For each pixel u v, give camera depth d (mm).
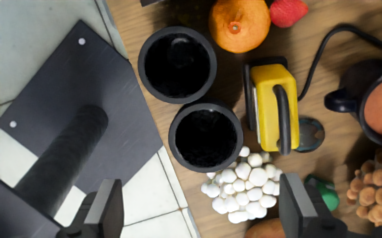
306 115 595
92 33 1448
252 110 538
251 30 492
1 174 1632
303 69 575
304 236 136
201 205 642
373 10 550
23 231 729
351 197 576
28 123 1552
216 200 567
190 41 554
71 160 1135
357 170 583
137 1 552
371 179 548
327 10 551
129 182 1633
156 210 1669
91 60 1477
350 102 493
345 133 603
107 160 1593
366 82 492
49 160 1081
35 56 1488
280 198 184
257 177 537
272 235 597
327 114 594
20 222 724
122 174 1610
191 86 518
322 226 140
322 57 570
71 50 1467
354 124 598
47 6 1435
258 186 585
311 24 557
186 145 550
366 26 557
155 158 1601
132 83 1500
